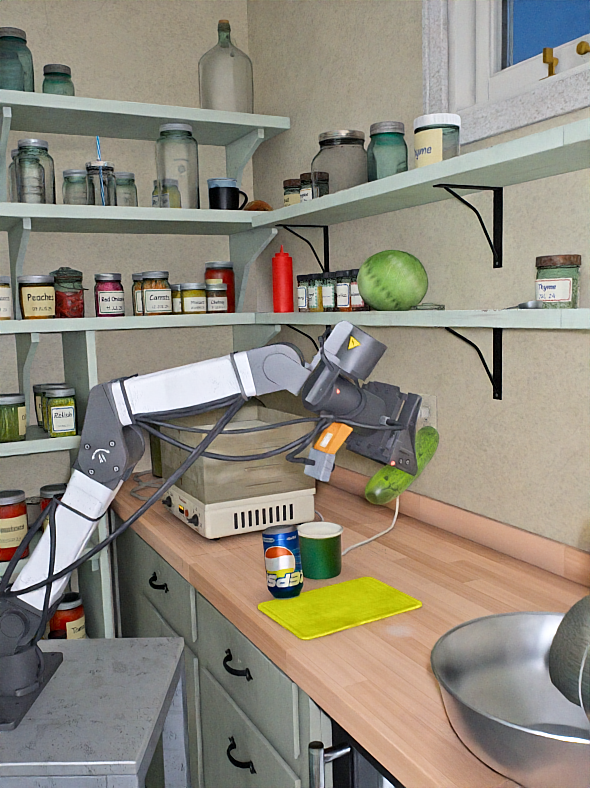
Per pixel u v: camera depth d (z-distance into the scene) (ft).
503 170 4.123
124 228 7.019
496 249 4.815
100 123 6.762
